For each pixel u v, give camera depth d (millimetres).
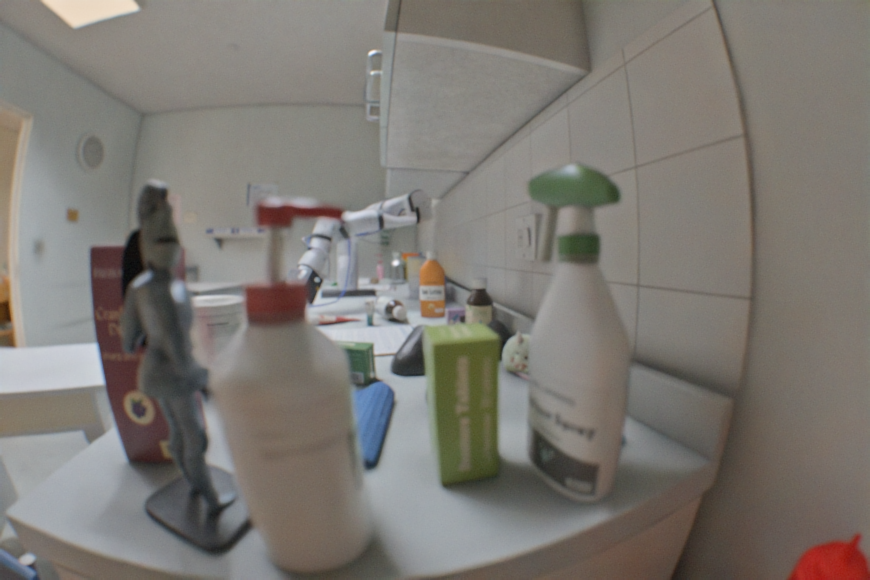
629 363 199
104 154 1488
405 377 455
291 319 144
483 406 228
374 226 1003
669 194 319
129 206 1900
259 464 113
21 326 703
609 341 194
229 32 1334
